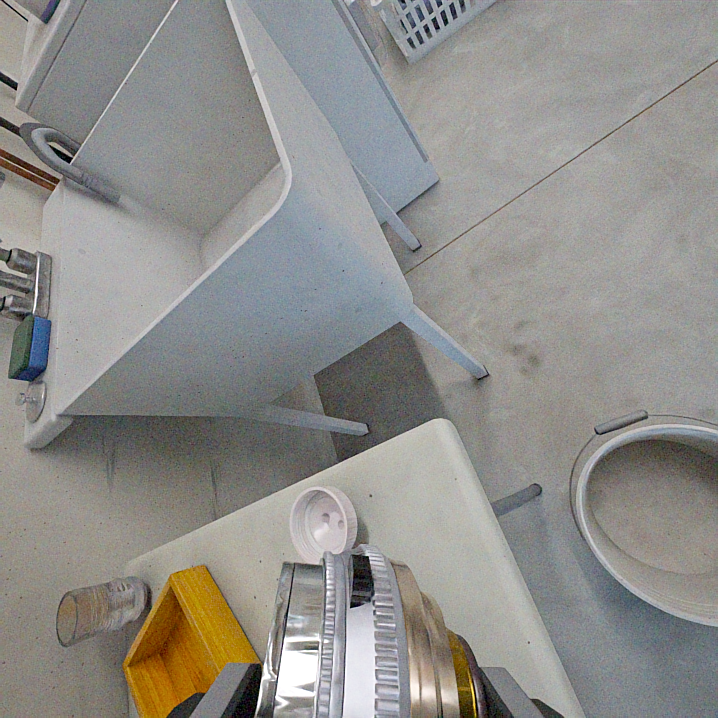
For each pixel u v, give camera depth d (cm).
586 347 93.1
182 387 57.3
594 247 96.7
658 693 73.8
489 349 106.6
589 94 105.4
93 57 73.1
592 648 80.8
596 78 105.3
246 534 46.0
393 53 154.1
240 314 45.3
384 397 123.0
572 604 84.3
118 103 69.0
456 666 6.8
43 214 79.8
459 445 34.8
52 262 68.8
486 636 29.3
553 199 105.1
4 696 45.1
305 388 133.6
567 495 89.0
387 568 7.1
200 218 93.8
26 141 68.9
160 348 46.1
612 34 105.2
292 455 110.0
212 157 81.8
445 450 34.2
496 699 6.3
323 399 137.4
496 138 119.2
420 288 123.7
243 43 43.5
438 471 34.1
